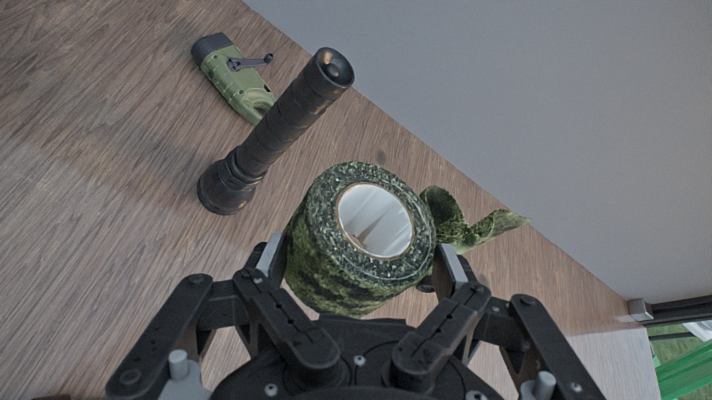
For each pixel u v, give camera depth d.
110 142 0.386
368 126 0.631
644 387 0.859
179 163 0.420
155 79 0.440
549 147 0.654
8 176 0.328
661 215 0.720
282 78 0.558
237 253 0.421
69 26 0.405
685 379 1.189
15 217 0.320
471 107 0.625
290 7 0.559
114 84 0.410
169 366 0.114
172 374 0.115
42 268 0.318
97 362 0.317
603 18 0.480
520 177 0.723
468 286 0.159
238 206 0.412
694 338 3.629
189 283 0.148
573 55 0.524
